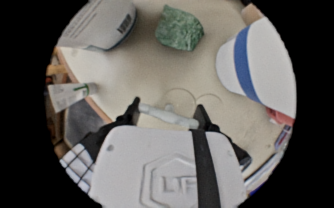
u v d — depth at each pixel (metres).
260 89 0.060
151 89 0.153
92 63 0.142
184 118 0.116
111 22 0.075
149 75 0.148
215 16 0.120
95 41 0.084
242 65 0.072
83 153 0.792
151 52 0.140
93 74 0.147
